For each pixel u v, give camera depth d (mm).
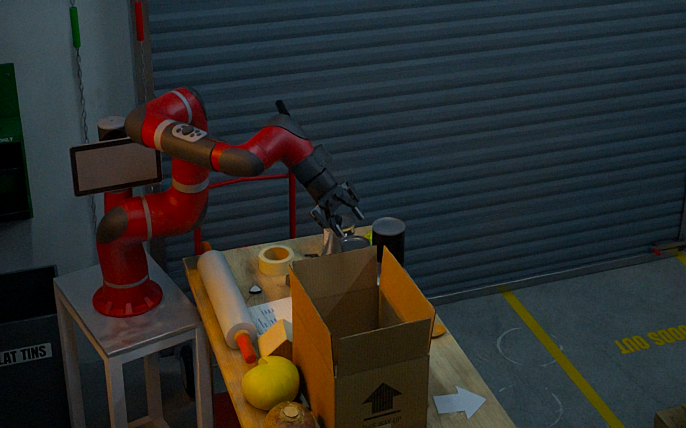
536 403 4142
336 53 4125
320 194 2687
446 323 4607
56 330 3768
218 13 3882
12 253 3993
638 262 5082
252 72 4020
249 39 3966
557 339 4525
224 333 2962
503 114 4519
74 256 4092
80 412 3592
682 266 5084
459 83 4371
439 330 3081
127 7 3793
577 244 4929
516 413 4085
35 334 3743
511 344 4483
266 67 4033
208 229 4186
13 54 3712
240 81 4022
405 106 4317
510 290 4855
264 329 3062
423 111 4362
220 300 3058
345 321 2877
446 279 4716
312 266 2777
